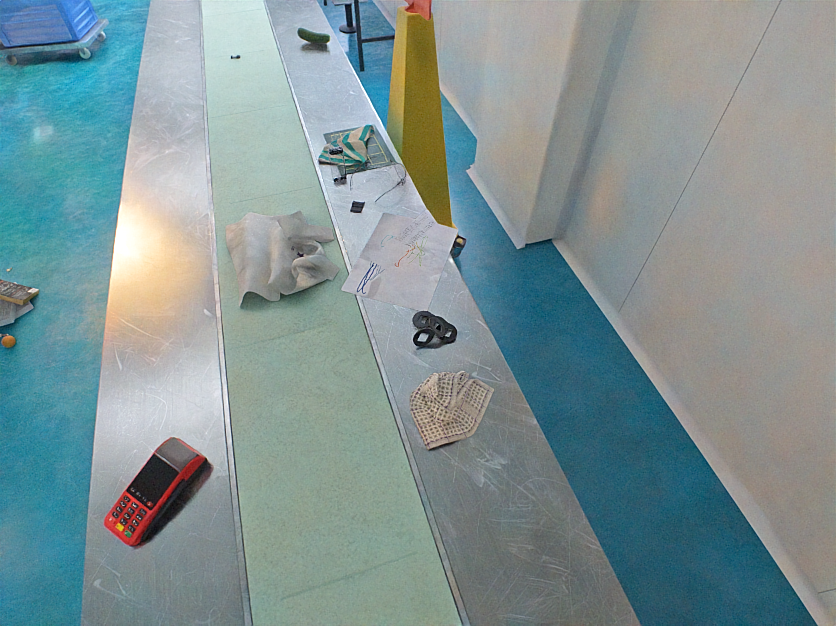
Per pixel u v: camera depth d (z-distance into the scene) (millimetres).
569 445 1665
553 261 2234
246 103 1627
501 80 2085
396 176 1367
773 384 1338
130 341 997
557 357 1897
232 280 1106
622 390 1805
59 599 1334
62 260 2212
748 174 1254
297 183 1340
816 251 1125
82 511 1496
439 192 1972
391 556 742
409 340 1007
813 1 978
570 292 2114
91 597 696
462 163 2722
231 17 2138
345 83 1724
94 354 1880
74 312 2014
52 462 1596
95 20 3712
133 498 764
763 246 1265
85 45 3499
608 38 1563
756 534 1473
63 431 1669
